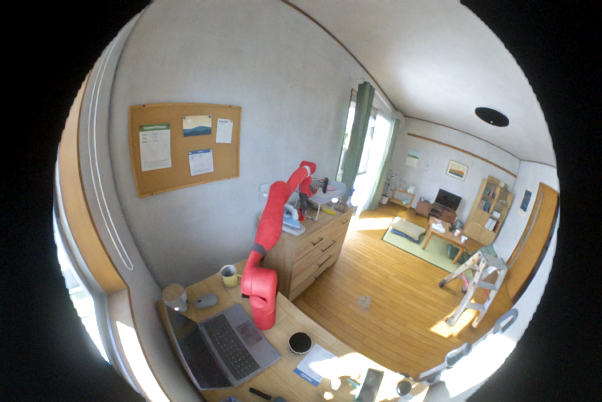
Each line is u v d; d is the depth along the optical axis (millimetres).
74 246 106
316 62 1023
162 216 659
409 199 3945
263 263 1340
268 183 1179
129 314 203
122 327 158
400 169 3922
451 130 2783
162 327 396
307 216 1268
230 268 721
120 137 376
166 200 656
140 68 304
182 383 198
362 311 1304
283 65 846
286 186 728
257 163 1035
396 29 667
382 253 2148
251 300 468
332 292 1493
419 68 1113
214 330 466
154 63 344
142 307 319
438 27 423
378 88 2047
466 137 2572
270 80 838
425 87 1493
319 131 1399
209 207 875
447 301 1328
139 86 349
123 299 226
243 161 947
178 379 200
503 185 1999
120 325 158
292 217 1047
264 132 979
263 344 466
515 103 484
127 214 498
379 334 1077
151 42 263
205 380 213
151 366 131
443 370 377
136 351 132
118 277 239
